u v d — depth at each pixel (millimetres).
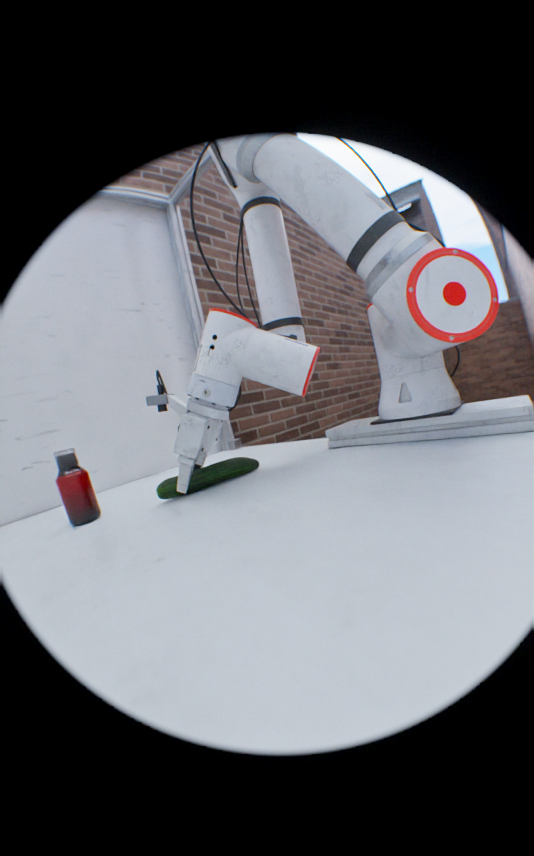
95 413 746
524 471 237
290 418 1568
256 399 1385
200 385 408
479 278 284
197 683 109
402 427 478
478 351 5127
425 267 291
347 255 346
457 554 156
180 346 954
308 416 1696
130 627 155
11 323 591
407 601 132
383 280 321
